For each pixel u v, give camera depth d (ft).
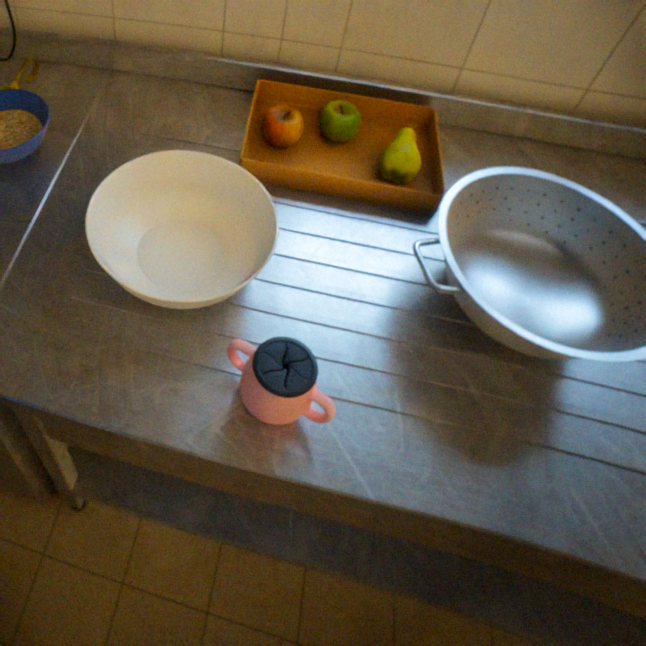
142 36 3.408
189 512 3.652
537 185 2.250
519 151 2.843
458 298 2.081
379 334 2.204
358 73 3.097
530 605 3.108
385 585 3.241
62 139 3.145
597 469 1.780
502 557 2.247
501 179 2.276
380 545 3.396
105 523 4.305
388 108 2.998
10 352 2.287
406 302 2.300
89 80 3.495
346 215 2.634
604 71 2.579
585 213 2.163
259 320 2.307
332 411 1.830
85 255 2.599
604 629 3.021
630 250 2.020
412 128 3.001
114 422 2.060
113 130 3.166
